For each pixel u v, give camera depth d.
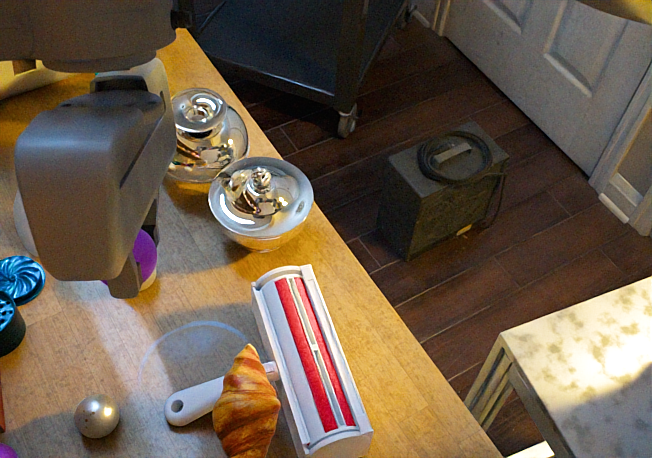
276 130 2.382
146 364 0.781
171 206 0.909
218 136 0.857
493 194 2.102
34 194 0.350
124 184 0.391
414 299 2.041
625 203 2.241
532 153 2.411
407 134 2.418
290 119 2.417
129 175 0.402
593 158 2.303
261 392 0.686
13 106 0.987
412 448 0.750
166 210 0.904
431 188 1.891
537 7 2.255
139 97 0.440
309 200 0.845
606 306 1.028
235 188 0.835
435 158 1.922
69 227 0.356
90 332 0.798
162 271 0.852
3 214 0.882
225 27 2.366
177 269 0.855
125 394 0.760
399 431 0.759
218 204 0.831
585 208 2.288
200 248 0.875
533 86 2.412
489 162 1.923
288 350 0.736
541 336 0.991
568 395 0.942
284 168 0.871
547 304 2.066
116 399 0.756
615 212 2.278
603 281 2.128
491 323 2.015
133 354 0.787
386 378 0.794
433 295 2.054
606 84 2.137
